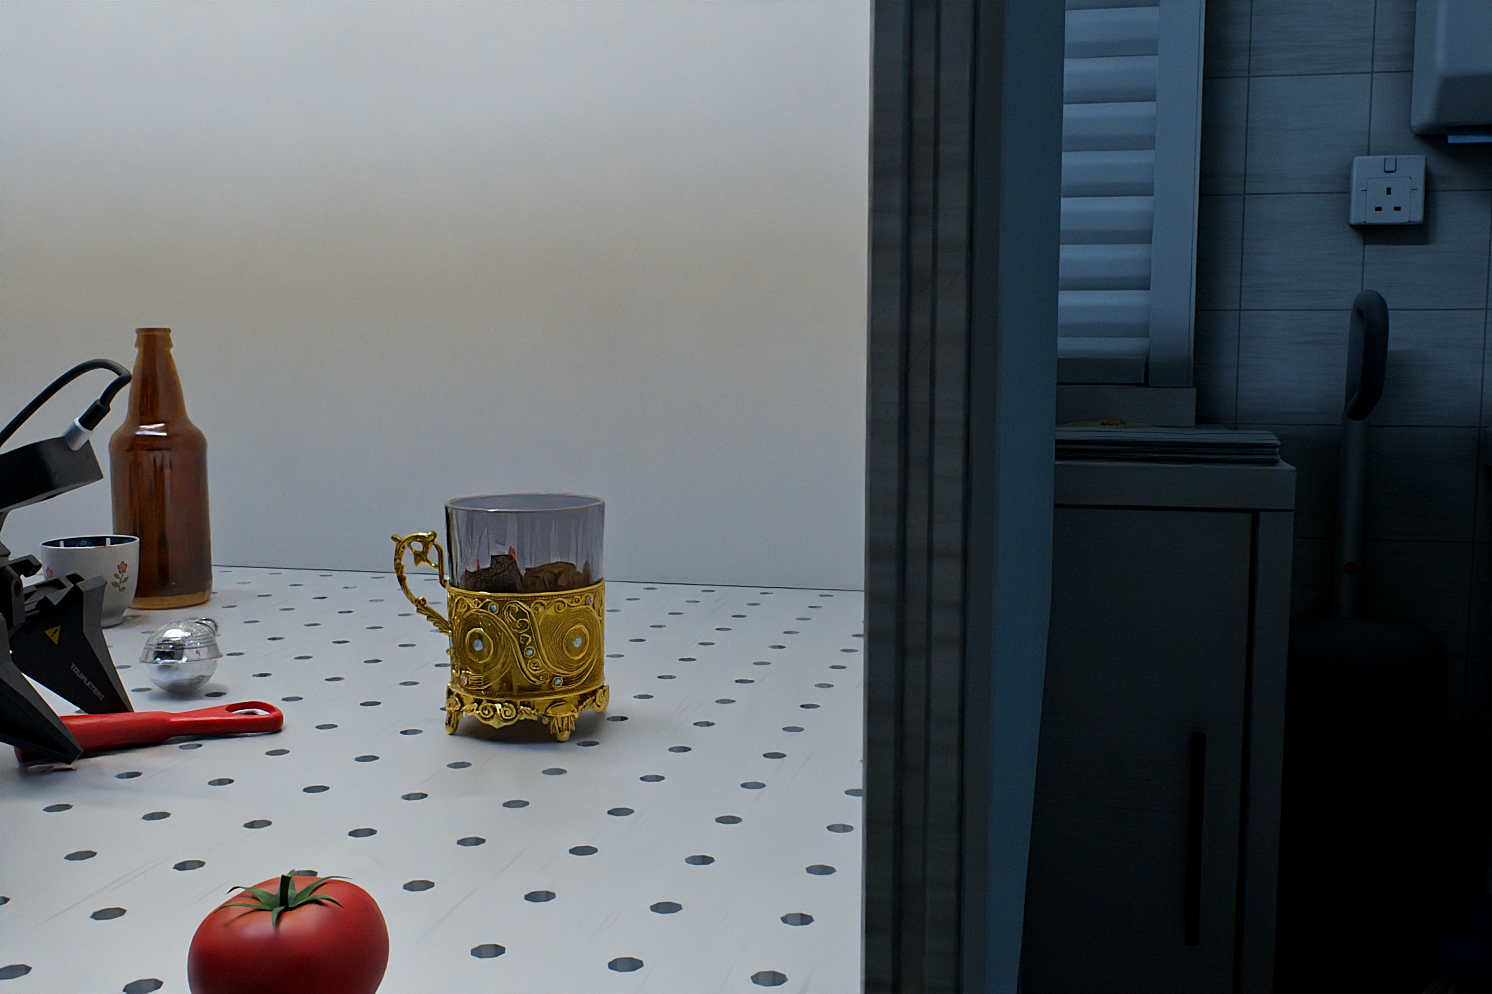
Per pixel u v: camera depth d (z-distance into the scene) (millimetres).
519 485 1288
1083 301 1899
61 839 626
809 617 1118
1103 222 1890
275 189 1308
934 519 282
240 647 1009
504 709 769
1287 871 1816
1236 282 1925
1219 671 1365
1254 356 1930
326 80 1287
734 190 1219
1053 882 1420
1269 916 1358
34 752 723
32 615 777
